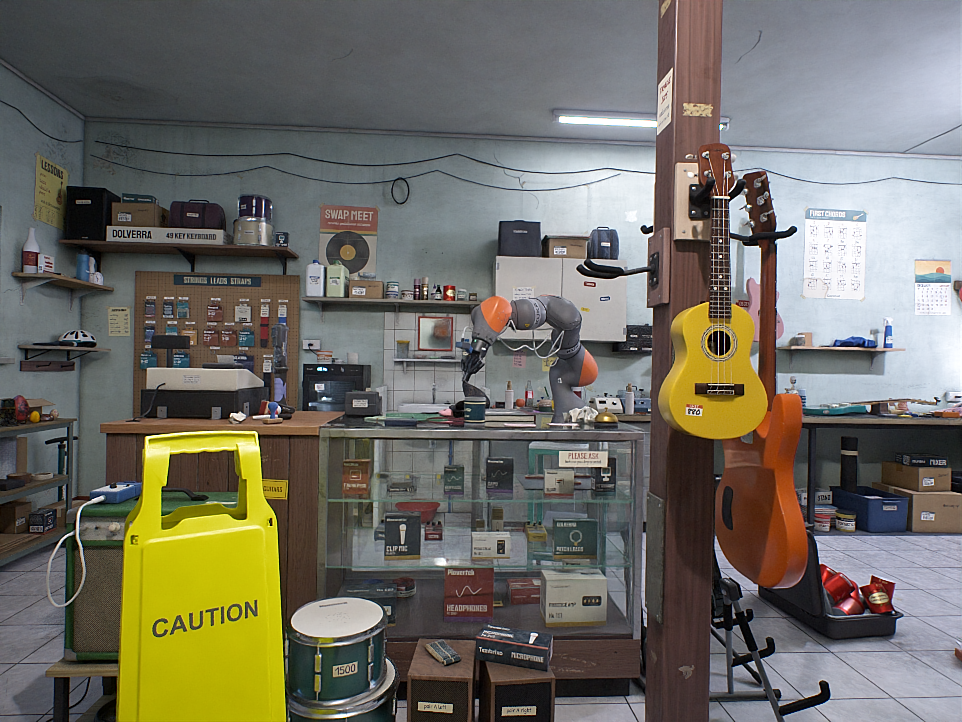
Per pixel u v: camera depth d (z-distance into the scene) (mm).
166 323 4055
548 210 4250
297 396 4117
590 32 2908
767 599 2662
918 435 4441
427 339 4174
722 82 3384
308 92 3604
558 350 2659
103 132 4044
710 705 1829
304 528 1763
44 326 3677
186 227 3847
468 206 4211
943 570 3144
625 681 1870
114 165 4050
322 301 4014
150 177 4066
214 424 1742
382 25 2881
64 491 3608
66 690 1450
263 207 3906
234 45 3087
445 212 4201
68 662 1464
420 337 4171
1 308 3320
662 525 1258
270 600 1041
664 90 1307
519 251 3990
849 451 4118
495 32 2923
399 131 4161
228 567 1006
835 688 1942
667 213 1276
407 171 4182
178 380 1919
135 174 4059
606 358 4281
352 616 1544
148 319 4047
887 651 2212
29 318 3544
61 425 3190
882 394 4421
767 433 1238
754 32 2882
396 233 4178
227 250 3895
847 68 3204
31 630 2251
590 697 1862
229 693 974
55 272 3771
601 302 3961
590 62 3191
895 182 4423
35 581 2749
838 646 2242
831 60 3125
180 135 4078
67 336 3705
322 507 1766
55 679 1437
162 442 1008
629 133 4136
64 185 3841
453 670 1477
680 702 1256
